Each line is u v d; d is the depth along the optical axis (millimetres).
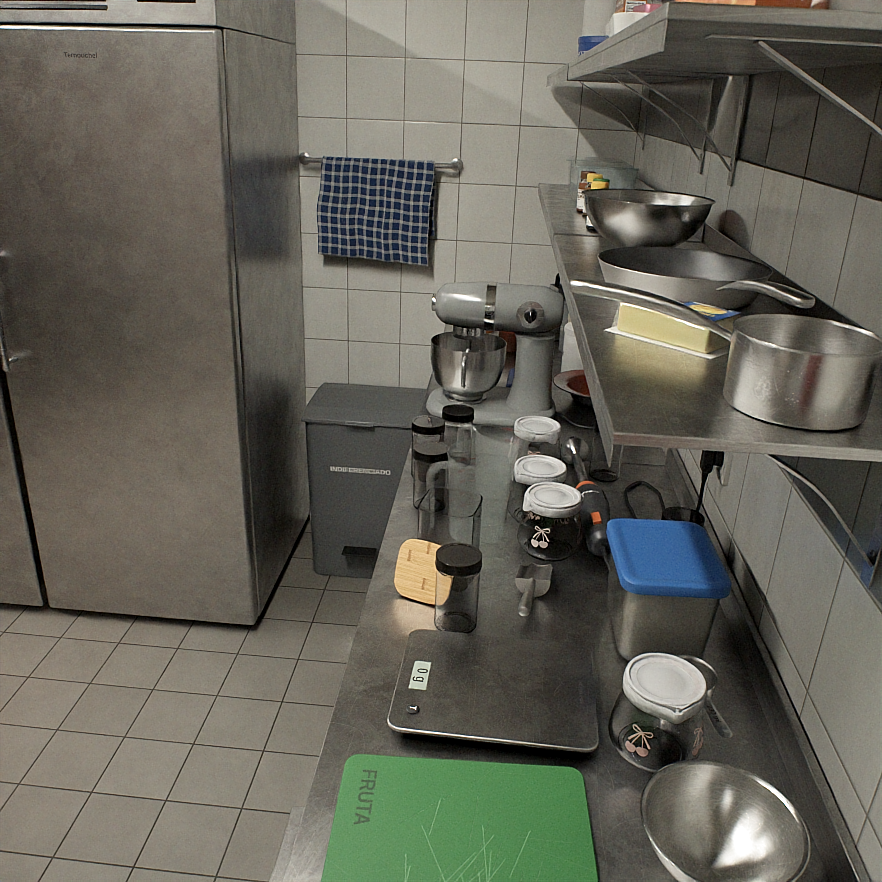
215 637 2671
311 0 2639
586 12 2239
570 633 1293
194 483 2472
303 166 2852
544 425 1798
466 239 2908
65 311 2285
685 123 1979
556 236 1700
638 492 1767
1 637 2620
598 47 1039
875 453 698
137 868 1863
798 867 817
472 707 1093
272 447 2750
